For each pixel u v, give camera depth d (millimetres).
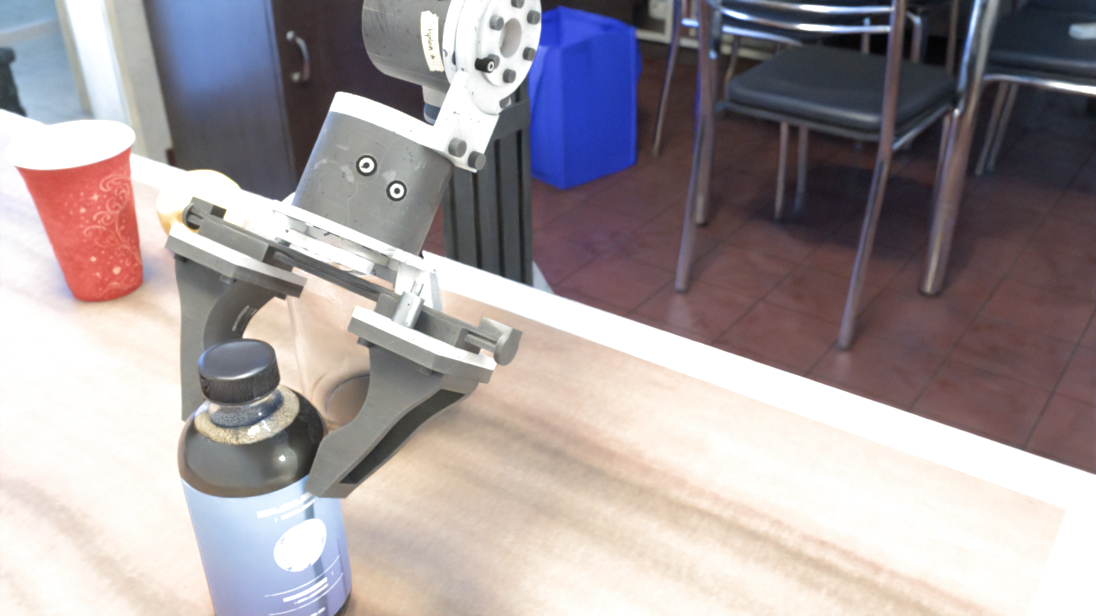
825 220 2540
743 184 2737
